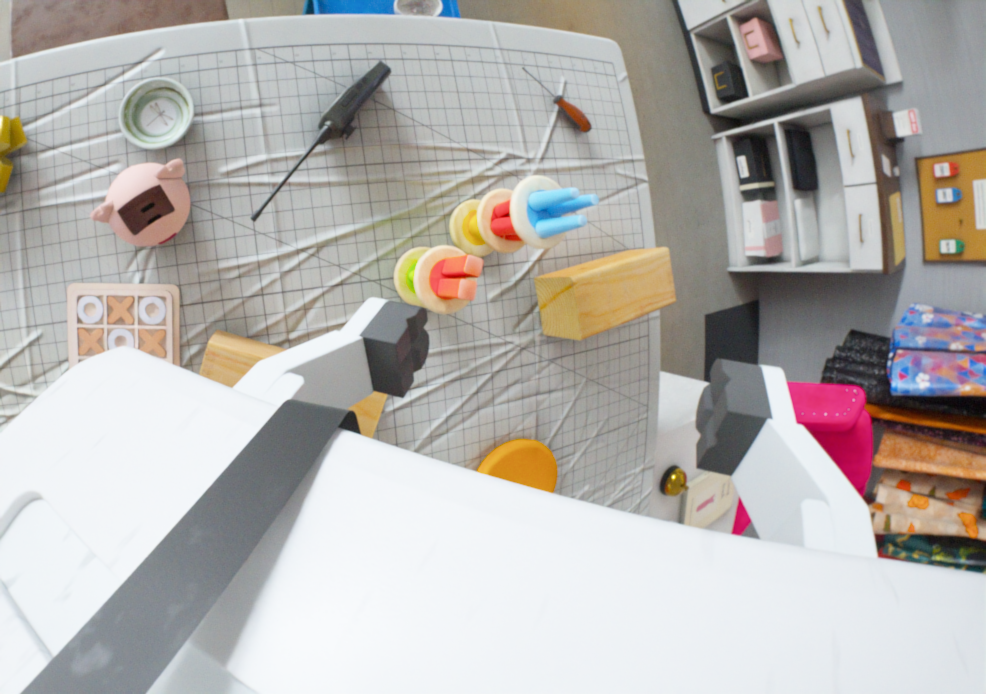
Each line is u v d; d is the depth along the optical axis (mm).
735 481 61
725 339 1847
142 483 64
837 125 1047
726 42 1666
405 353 101
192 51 519
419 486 55
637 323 644
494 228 492
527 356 612
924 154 805
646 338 650
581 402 633
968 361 524
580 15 1622
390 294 575
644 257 539
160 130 512
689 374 1813
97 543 56
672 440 907
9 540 60
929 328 746
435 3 807
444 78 571
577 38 603
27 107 489
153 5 707
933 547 575
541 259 607
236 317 547
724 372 65
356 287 568
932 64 662
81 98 501
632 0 1670
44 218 503
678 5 1687
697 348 1814
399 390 104
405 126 567
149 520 58
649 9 1690
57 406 85
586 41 606
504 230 470
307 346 99
